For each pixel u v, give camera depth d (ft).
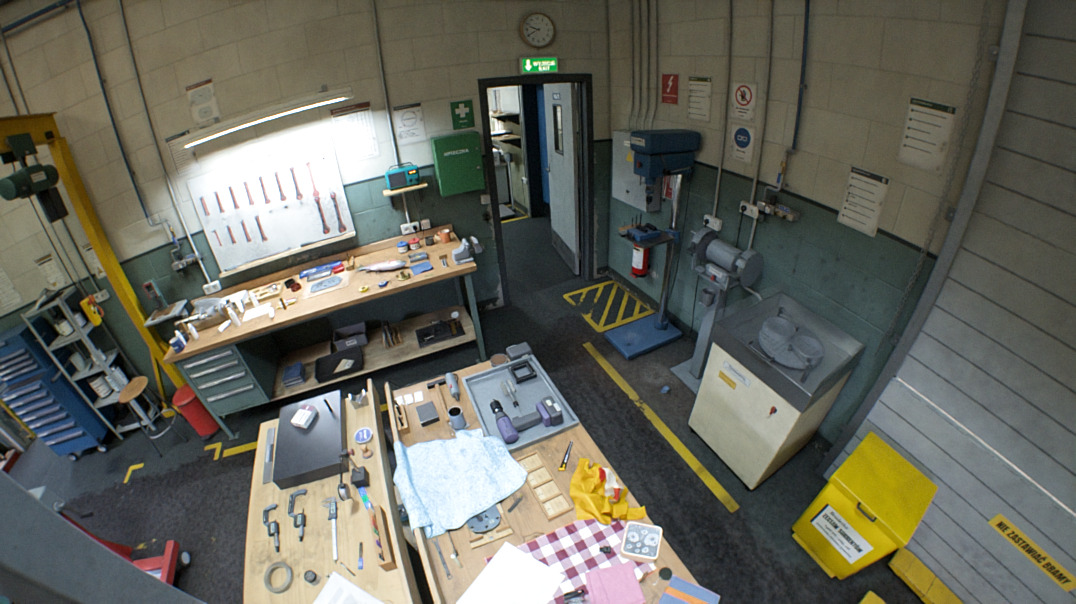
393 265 8.186
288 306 7.275
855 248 4.994
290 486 3.598
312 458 3.771
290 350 9.572
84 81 3.884
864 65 3.757
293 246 8.294
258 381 7.295
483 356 9.779
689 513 5.905
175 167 5.969
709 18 5.977
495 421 4.697
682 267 9.575
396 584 2.795
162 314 6.674
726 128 6.810
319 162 7.661
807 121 5.086
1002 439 2.734
